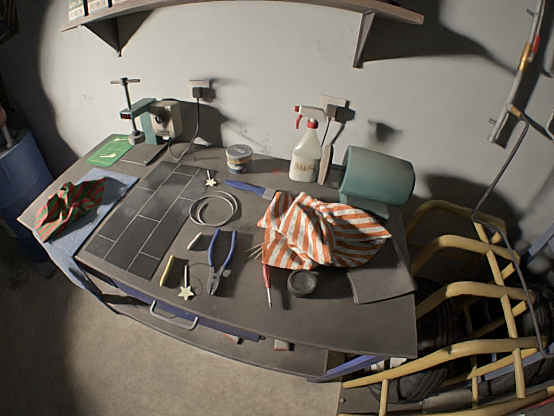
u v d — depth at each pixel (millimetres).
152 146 881
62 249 504
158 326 1003
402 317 446
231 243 580
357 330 430
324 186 764
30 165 1009
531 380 423
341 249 558
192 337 987
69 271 547
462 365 809
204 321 512
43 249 1231
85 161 809
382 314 455
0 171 795
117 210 629
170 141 913
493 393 517
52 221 566
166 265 519
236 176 773
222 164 819
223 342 986
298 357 951
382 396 600
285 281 513
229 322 437
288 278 498
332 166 613
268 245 556
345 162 616
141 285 474
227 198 695
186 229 601
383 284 504
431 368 572
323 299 483
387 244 587
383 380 645
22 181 959
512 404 216
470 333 724
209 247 556
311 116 626
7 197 885
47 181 1197
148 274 495
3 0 451
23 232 1062
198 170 785
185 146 899
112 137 958
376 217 609
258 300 476
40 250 1216
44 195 653
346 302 478
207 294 477
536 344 304
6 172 834
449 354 397
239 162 746
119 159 824
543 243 502
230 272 521
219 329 529
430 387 568
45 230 536
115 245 541
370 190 560
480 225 656
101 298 1055
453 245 606
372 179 545
